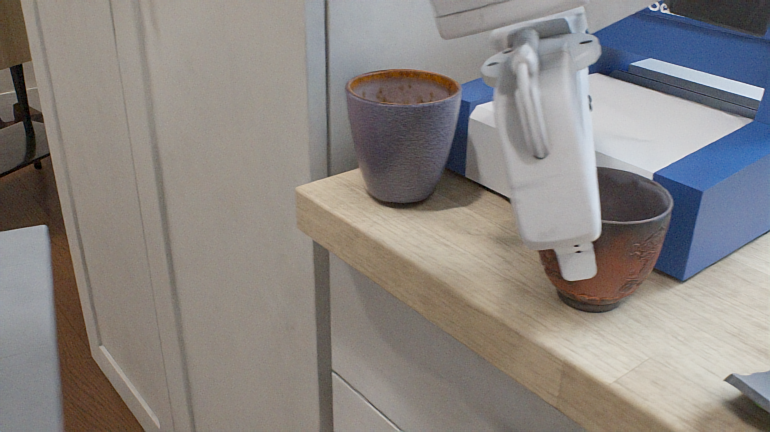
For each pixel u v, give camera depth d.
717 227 0.476
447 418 0.572
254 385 0.913
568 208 0.332
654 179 0.469
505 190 0.577
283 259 0.736
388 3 0.631
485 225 0.544
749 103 0.616
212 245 0.893
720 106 0.603
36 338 0.395
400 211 0.562
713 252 0.487
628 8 0.371
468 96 0.592
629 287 0.429
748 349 0.418
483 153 0.585
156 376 1.226
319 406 0.768
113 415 1.453
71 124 1.239
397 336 0.596
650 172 0.479
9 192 2.313
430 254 0.507
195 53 0.783
